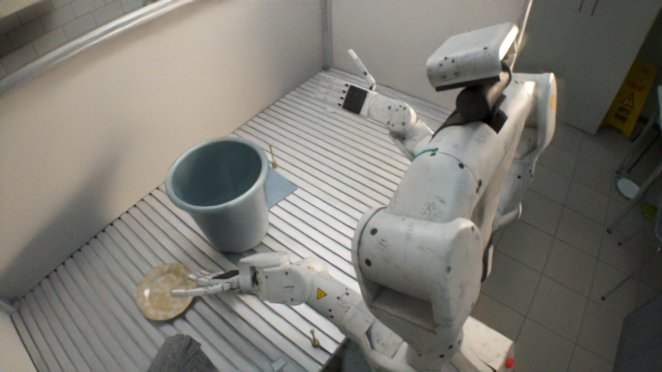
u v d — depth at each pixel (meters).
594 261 1.819
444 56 0.421
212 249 1.076
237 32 1.246
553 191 2.196
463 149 0.429
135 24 0.899
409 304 0.437
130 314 0.941
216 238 0.980
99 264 1.043
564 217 2.047
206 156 1.028
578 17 2.124
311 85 1.689
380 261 0.407
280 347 0.867
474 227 0.385
